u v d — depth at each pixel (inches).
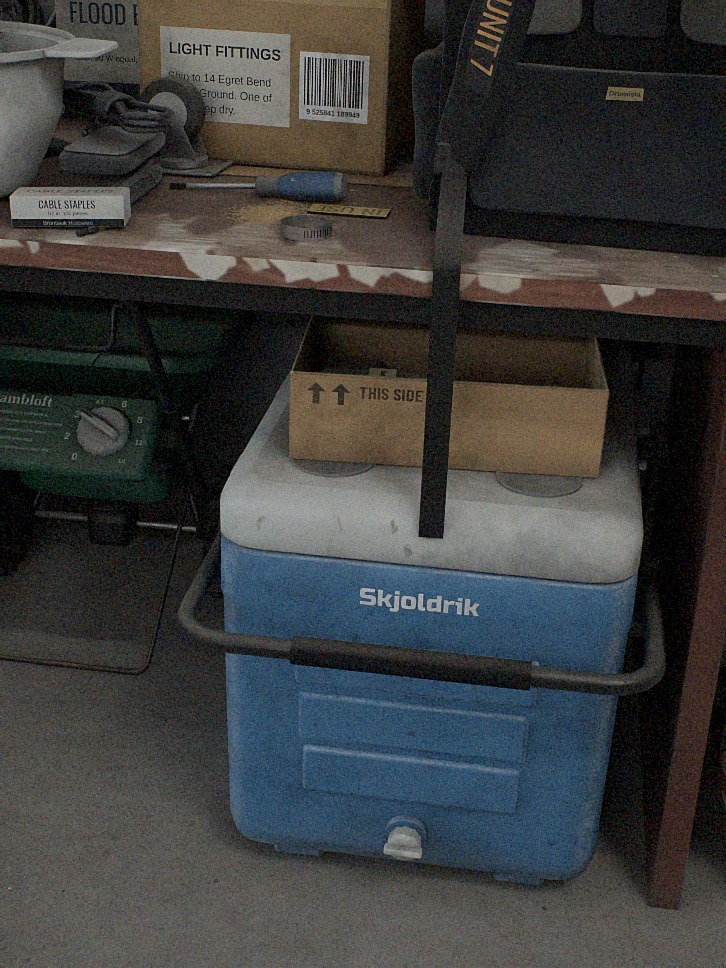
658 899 61.90
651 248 53.04
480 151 50.93
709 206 51.39
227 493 56.35
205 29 62.19
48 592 85.84
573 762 58.25
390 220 56.11
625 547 53.94
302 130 62.99
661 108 50.58
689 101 50.29
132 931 59.74
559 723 57.47
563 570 54.32
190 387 75.10
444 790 59.54
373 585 55.92
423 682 57.40
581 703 56.92
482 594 55.32
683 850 60.57
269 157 63.87
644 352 75.28
